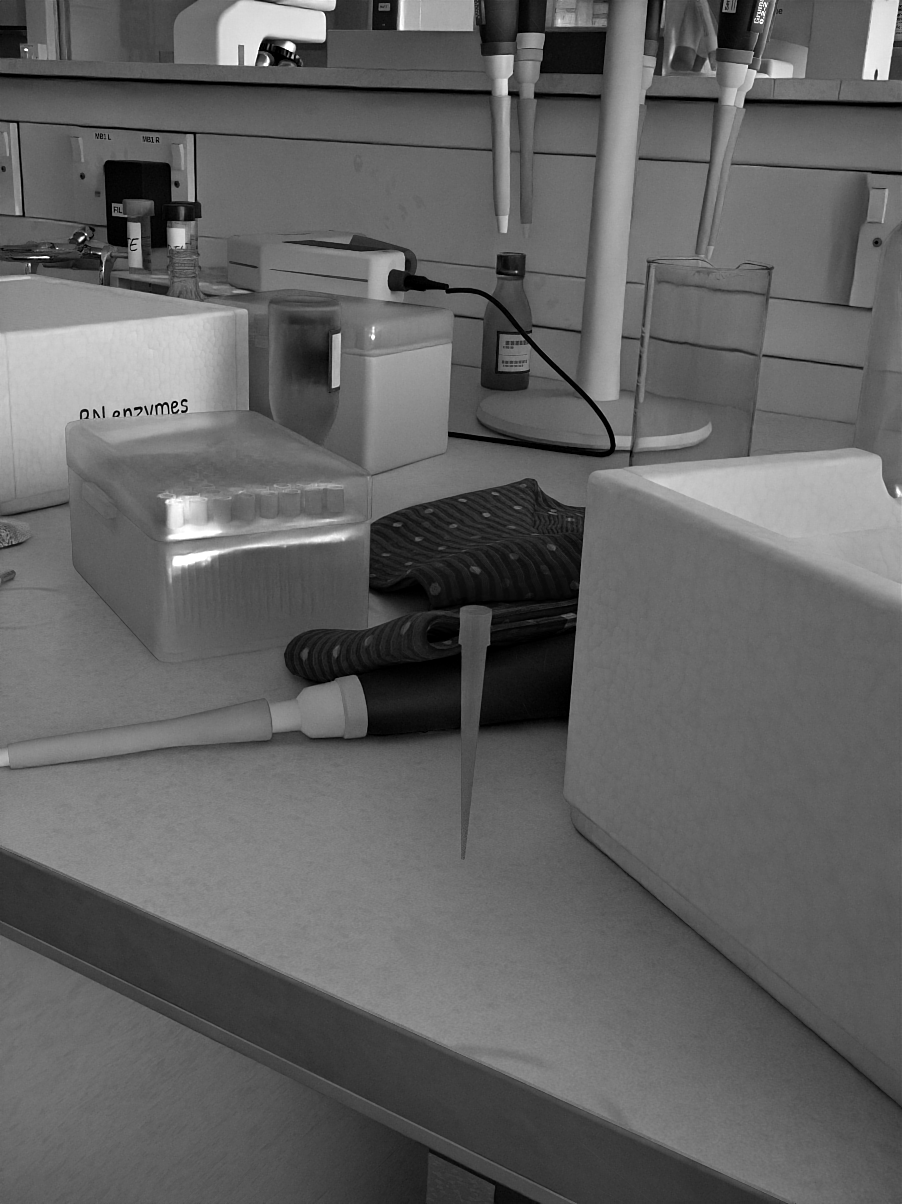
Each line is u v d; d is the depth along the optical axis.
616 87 0.847
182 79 1.181
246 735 0.430
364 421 0.758
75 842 0.375
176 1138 0.856
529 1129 0.292
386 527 0.636
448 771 0.425
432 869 0.369
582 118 1.023
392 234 1.142
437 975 0.324
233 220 1.229
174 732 0.424
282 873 0.364
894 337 0.941
